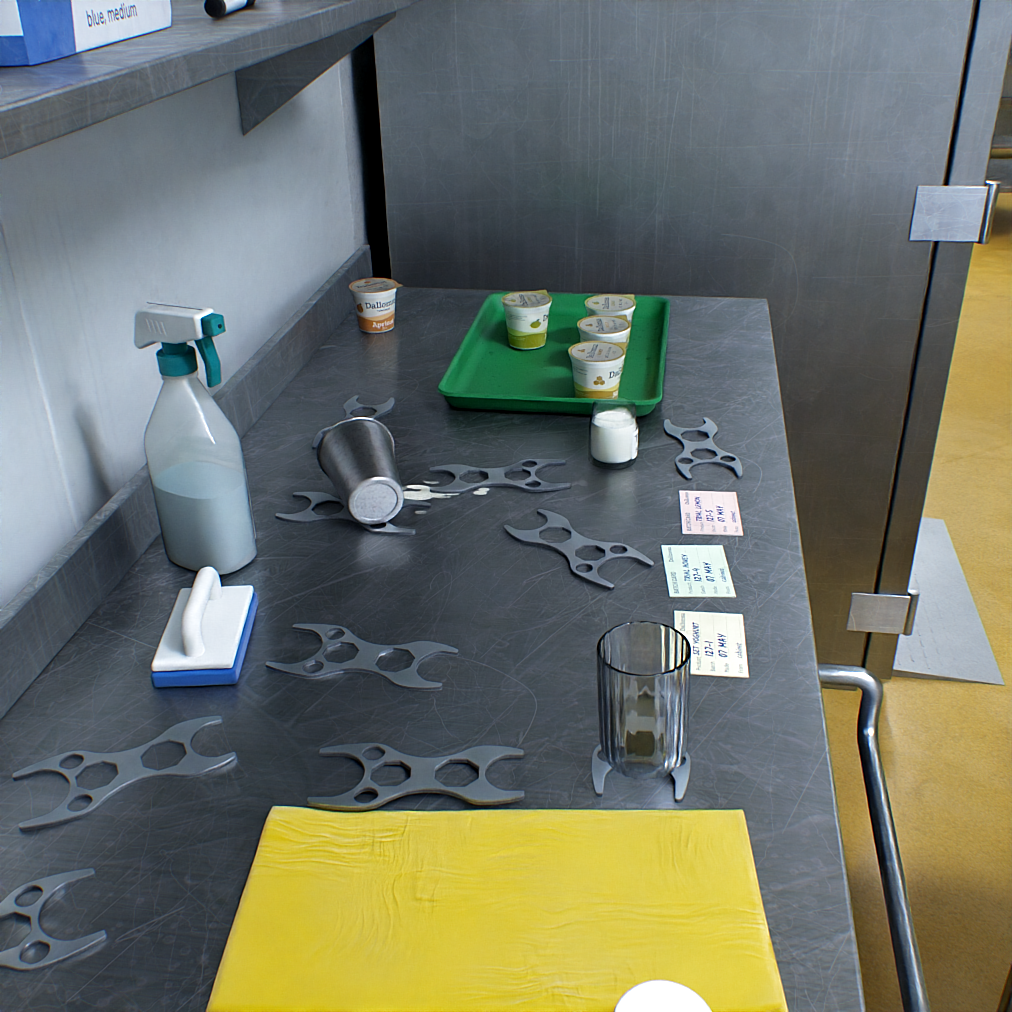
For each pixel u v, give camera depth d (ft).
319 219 5.823
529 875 2.366
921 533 9.226
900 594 7.059
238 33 2.715
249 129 4.726
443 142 6.116
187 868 2.413
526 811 2.532
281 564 3.512
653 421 4.408
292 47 3.055
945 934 5.716
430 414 4.511
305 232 5.623
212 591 3.186
